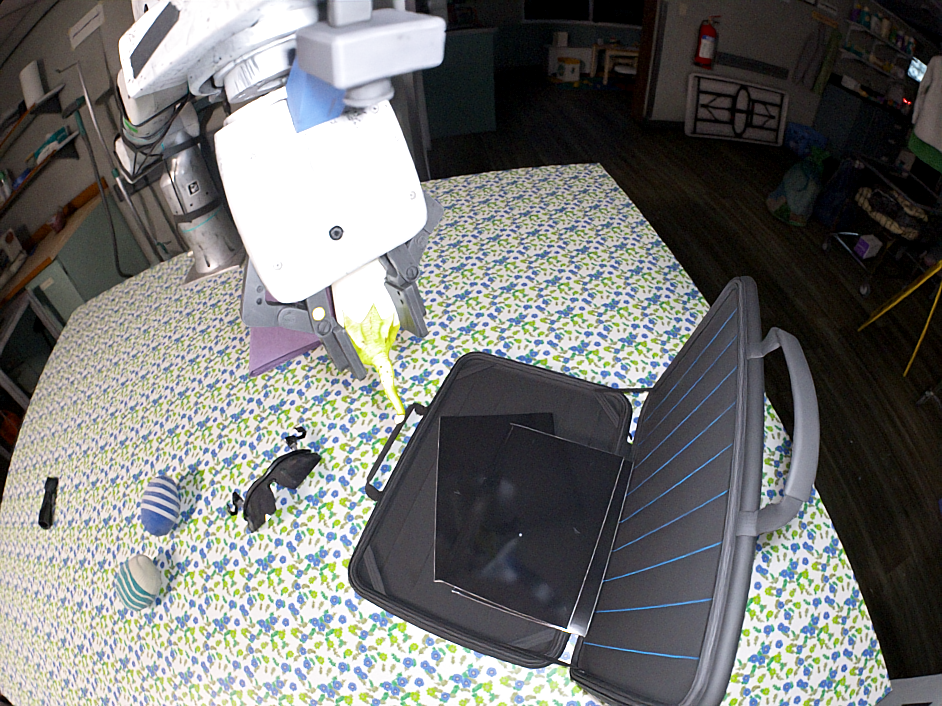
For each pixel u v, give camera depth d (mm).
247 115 118
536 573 396
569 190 918
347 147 159
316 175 155
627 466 474
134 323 655
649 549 321
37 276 769
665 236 2046
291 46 110
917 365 1590
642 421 522
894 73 2476
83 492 396
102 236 1136
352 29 72
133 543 373
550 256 753
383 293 254
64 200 949
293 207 154
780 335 231
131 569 307
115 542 364
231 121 120
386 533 432
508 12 3805
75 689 176
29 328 1015
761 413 240
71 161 834
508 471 469
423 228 237
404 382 572
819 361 1565
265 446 498
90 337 632
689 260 1928
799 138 3115
